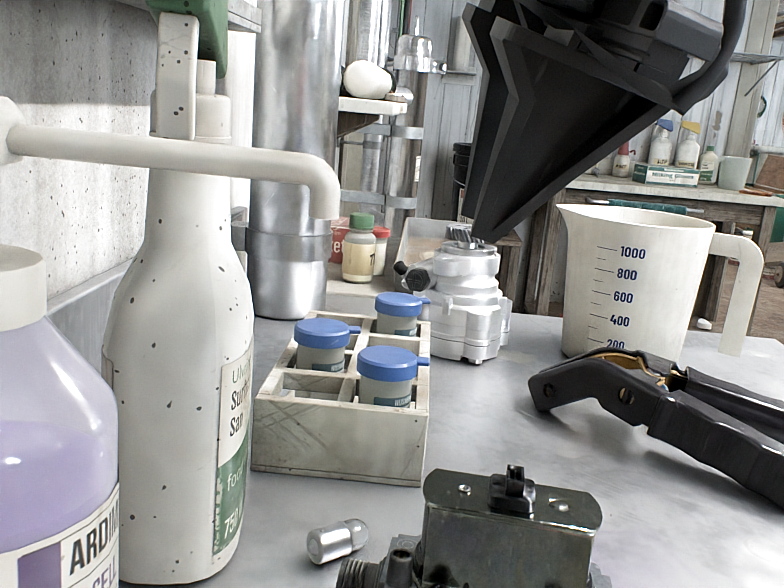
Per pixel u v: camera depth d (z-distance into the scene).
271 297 0.723
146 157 0.192
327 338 0.478
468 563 0.280
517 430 0.530
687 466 0.501
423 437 0.431
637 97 0.262
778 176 7.821
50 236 0.425
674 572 0.381
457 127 3.495
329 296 0.837
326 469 0.437
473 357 0.649
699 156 3.487
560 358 0.698
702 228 0.634
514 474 0.291
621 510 0.436
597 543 0.400
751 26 3.346
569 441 0.521
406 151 1.508
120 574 0.328
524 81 0.245
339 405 0.429
